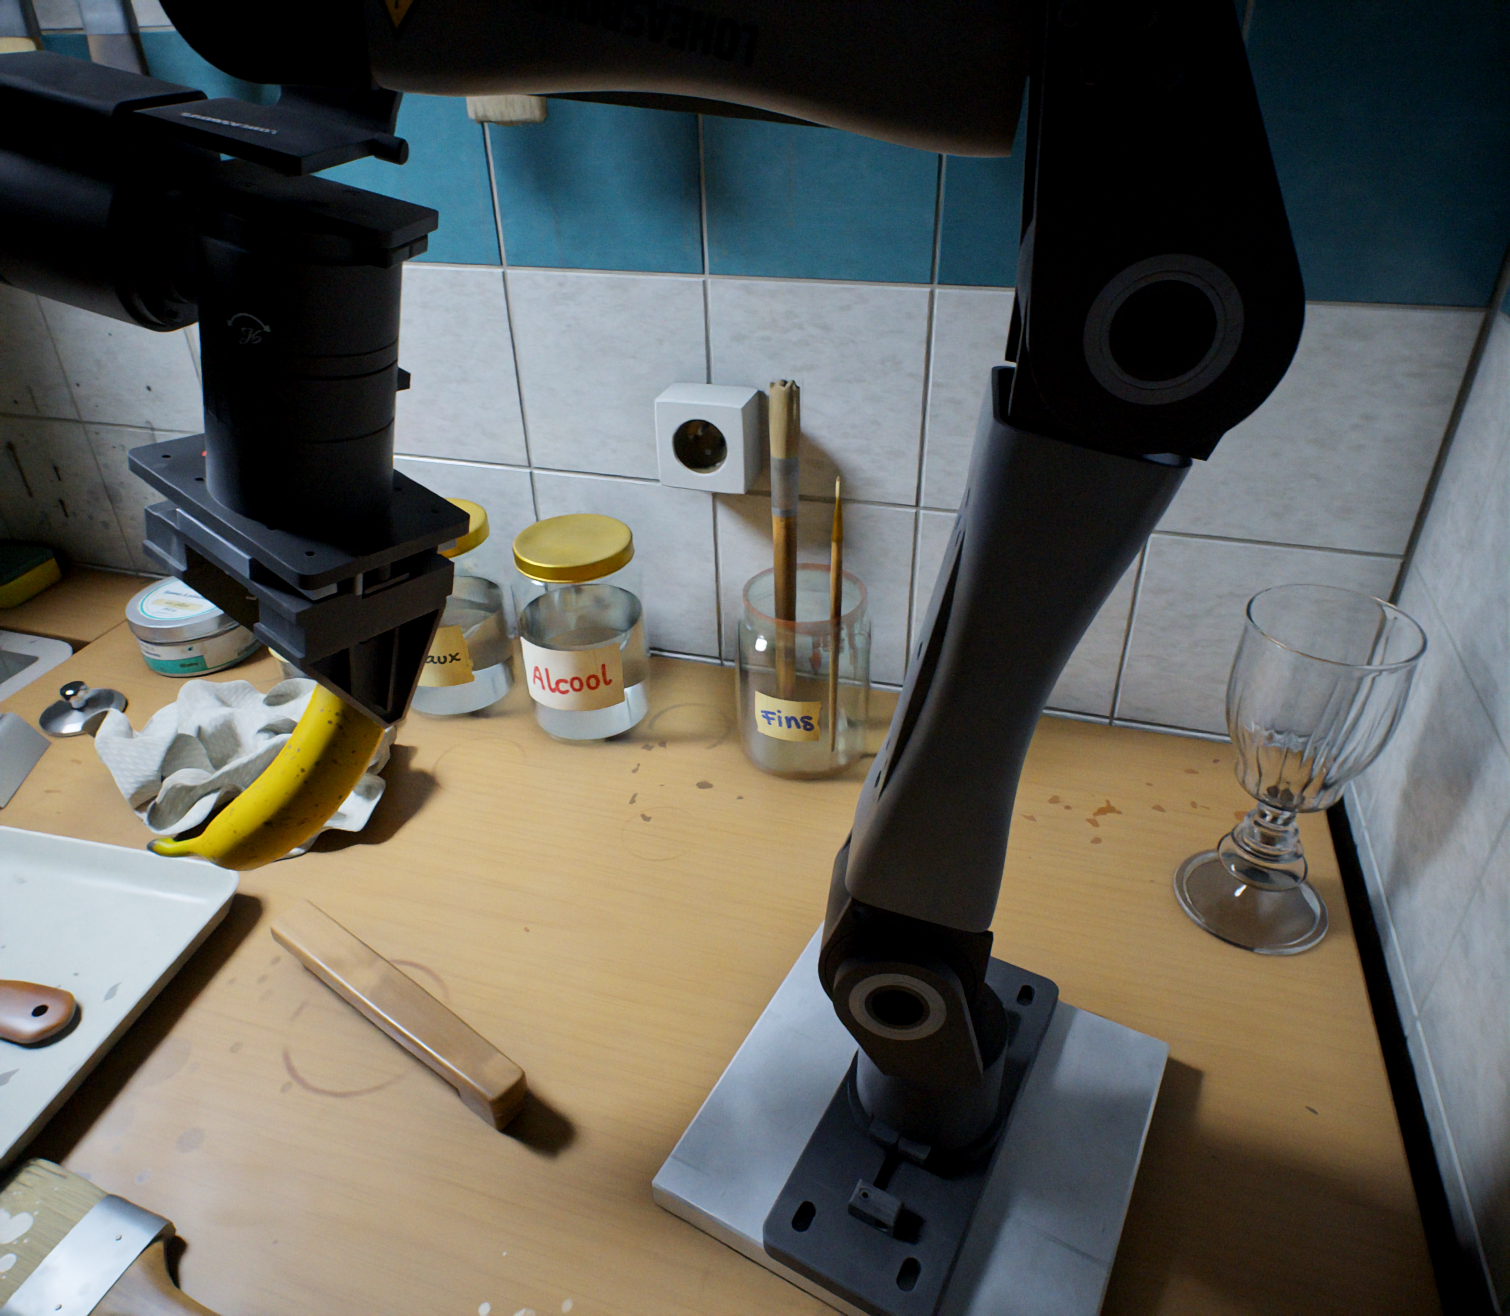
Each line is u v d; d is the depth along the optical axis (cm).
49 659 89.9
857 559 76.6
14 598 96.8
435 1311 43.9
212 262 31.3
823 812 69.7
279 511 35.2
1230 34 22.7
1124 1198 45.5
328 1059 54.5
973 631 32.7
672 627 84.9
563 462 80.2
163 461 37.2
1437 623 59.1
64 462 97.2
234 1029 56.3
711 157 65.6
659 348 73.1
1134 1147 47.4
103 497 97.9
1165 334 27.0
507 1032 55.6
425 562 39.4
